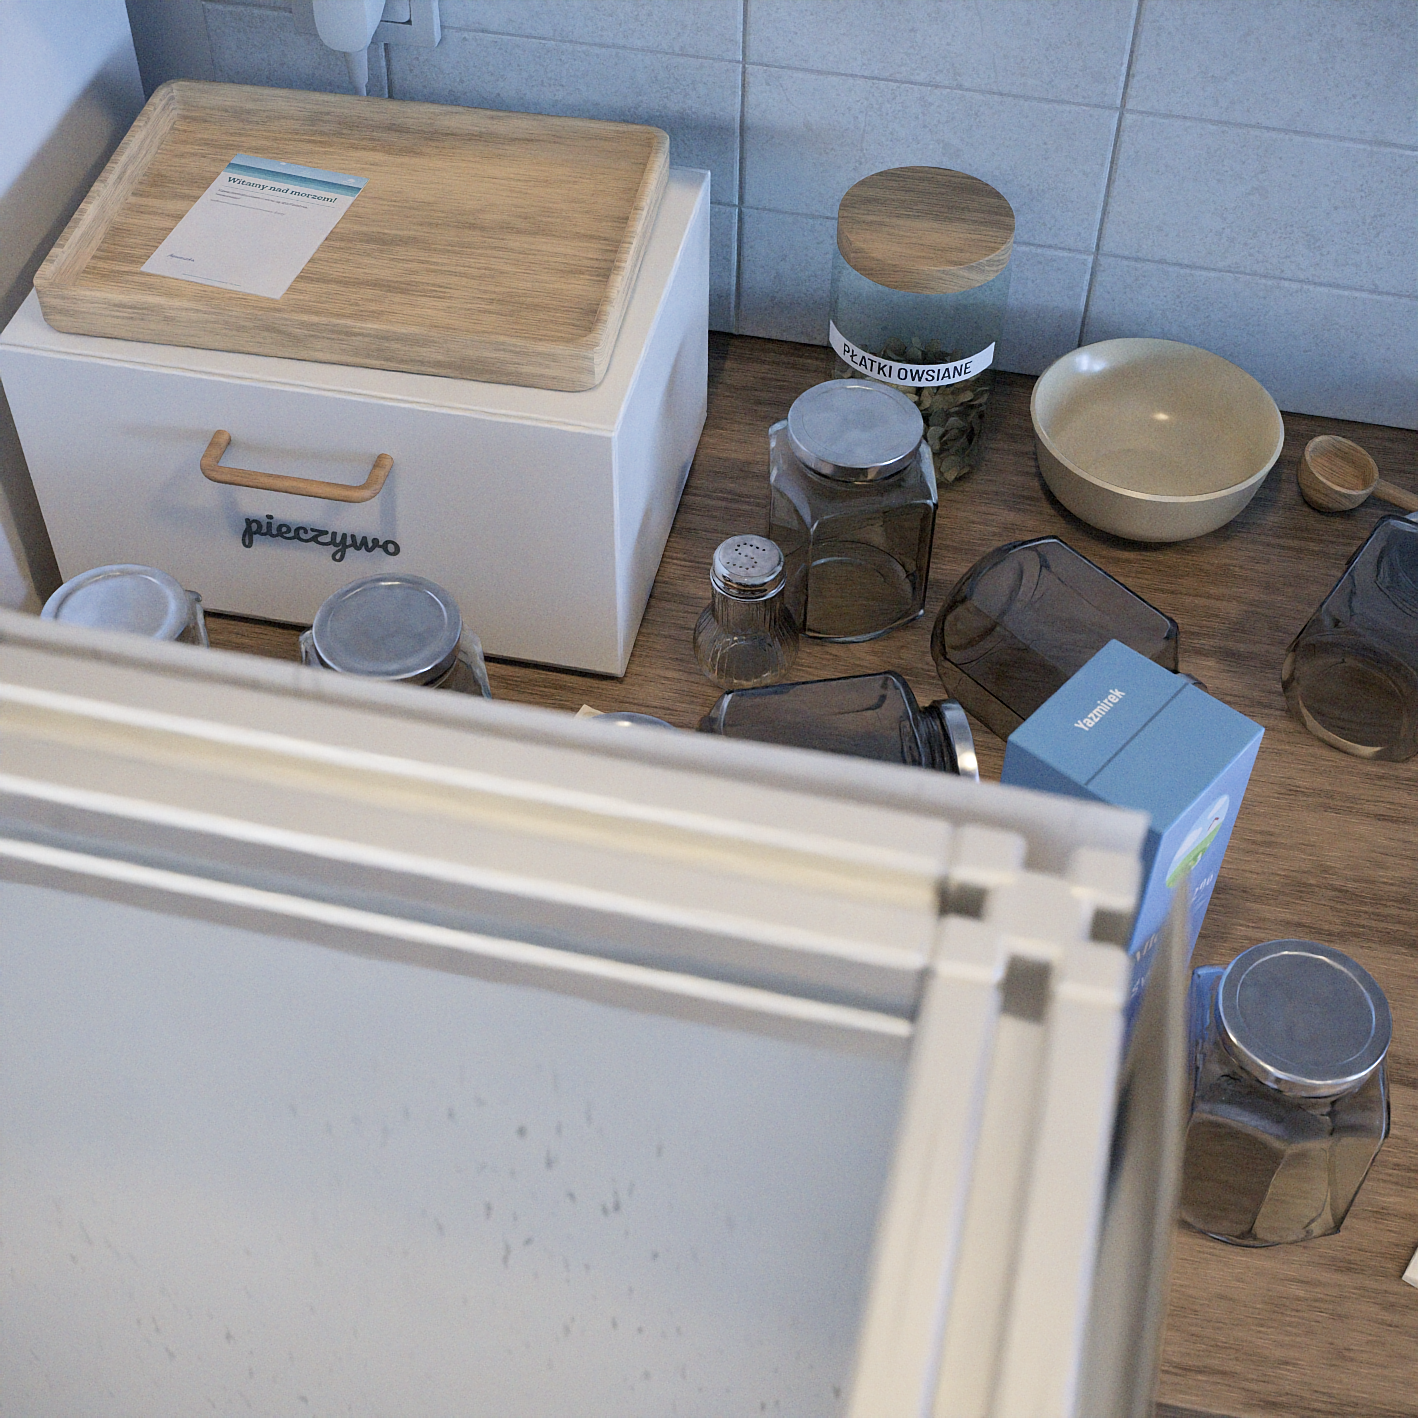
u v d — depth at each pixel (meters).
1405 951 0.946
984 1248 0.290
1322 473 1.151
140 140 1.032
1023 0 1.041
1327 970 0.791
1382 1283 0.835
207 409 0.959
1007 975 0.322
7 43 0.979
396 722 0.345
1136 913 0.778
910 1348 0.273
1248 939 0.949
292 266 0.989
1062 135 1.093
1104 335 1.182
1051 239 1.142
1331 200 1.088
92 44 1.065
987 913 0.322
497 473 0.952
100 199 0.995
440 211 1.023
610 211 1.024
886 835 0.331
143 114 1.039
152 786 0.335
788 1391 0.529
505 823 0.340
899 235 1.043
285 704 0.348
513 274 0.989
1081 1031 0.306
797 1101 0.422
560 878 0.324
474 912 0.331
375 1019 0.432
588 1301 0.509
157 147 1.052
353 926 0.342
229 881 0.346
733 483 1.153
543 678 1.052
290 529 1.008
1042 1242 0.283
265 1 1.131
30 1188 0.543
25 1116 0.510
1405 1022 0.920
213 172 1.043
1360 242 1.103
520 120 1.042
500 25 1.113
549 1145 0.455
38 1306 0.606
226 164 1.048
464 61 1.134
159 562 1.046
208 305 0.935
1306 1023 0.775
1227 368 1.136
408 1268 0.517
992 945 0.316
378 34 1.118
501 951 0.338
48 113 1.031
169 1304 0.574
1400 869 0.977
